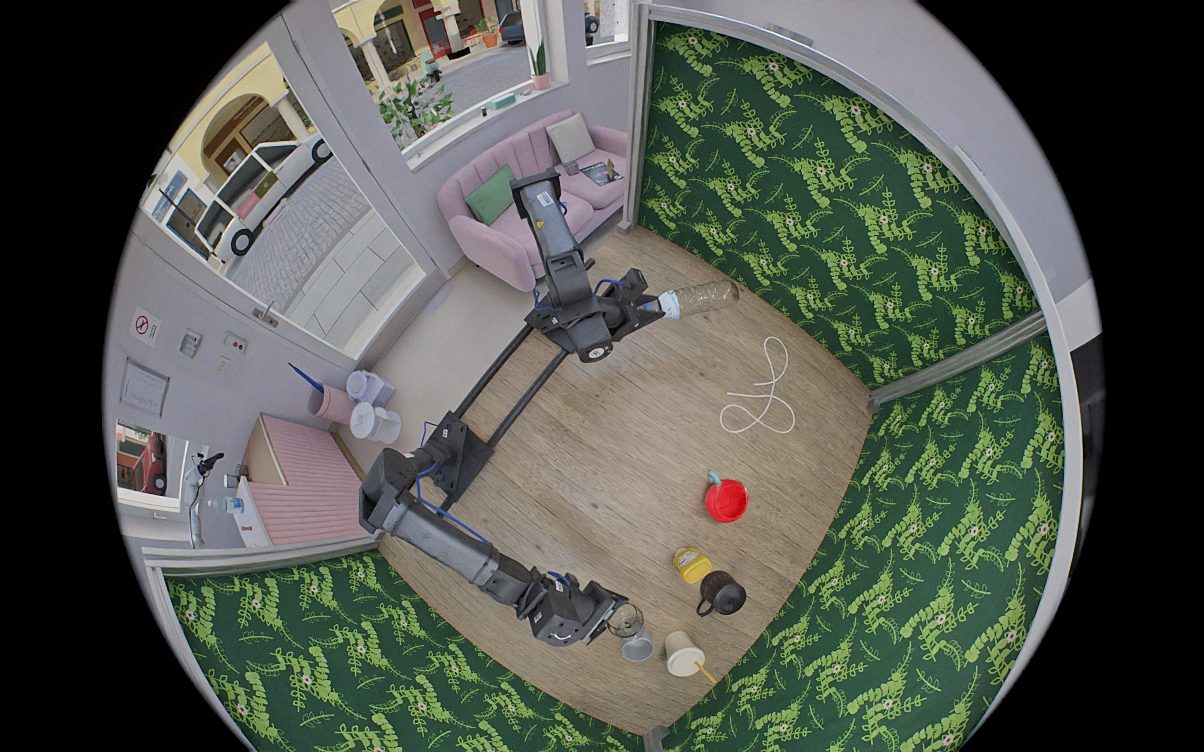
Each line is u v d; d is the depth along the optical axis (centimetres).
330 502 109.4
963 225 22.1
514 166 154.3
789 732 25.6
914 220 32.3
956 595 17.6
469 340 187.0
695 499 73.6
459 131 123.2
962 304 33.2
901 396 65.6
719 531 71.1
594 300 46.9
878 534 48.5
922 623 21.2
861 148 30.1
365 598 48.1
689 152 59.5
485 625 64.2
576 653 62.3
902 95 69.3
